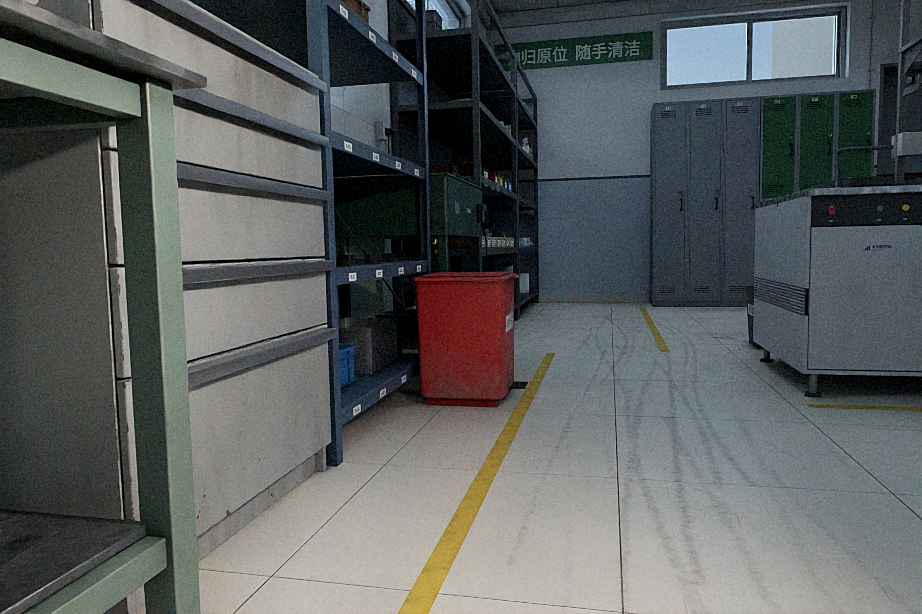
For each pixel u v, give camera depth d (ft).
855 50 18.889
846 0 18.832
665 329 14.215
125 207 2.697
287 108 4.766
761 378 8.957
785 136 18.146
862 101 17.657
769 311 9.316
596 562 3.852
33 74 2.146
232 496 4.067
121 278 3.142
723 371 9.469
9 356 3.296
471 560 3.906
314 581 3.692
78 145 3.102
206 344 3.805
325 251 5.491
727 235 18.696
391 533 4.297
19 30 2.073
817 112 17.920
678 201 18.911
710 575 3.674
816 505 4.617
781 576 3.649
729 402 7.632
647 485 5.061
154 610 2.835
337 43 6.852
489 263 21.457
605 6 20.296
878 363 7.542
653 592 3.507
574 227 21.073
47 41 2.185
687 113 18.657
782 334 8.620
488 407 7.614
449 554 3.982
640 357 10.770
